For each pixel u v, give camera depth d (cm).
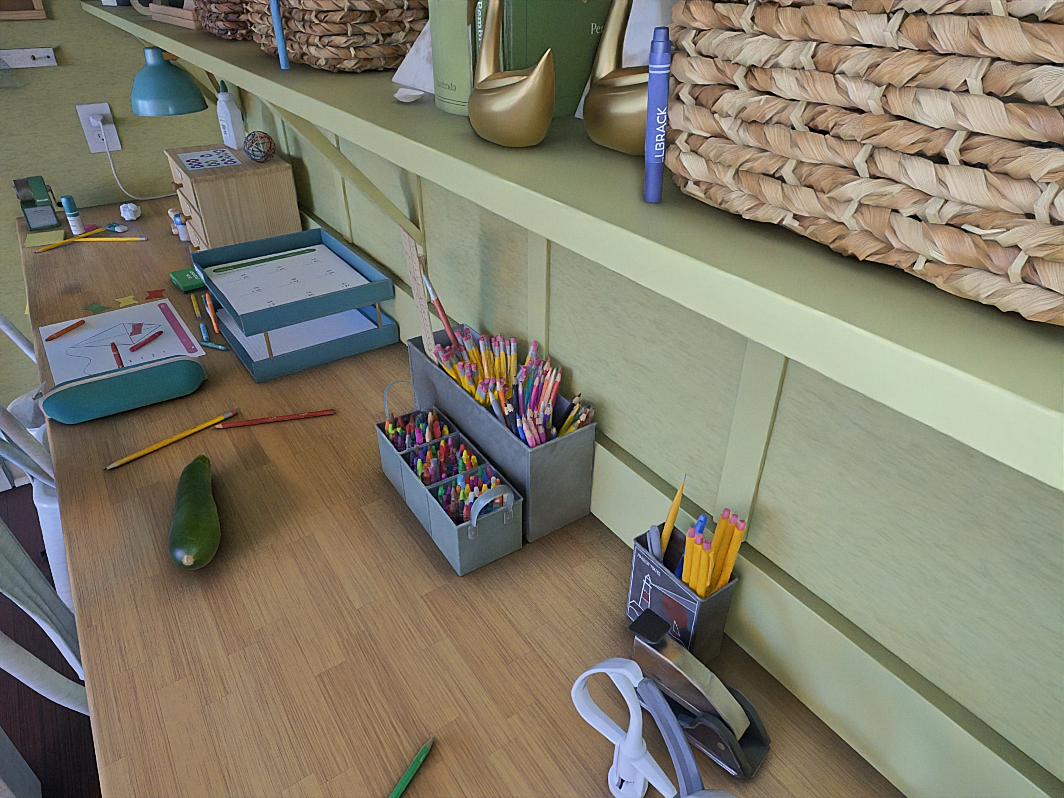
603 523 81.0
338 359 113.7
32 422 188.7
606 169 33.9
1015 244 18.4
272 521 80.9
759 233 26.0
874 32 19.8
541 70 34.4
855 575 54.5
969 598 46.9
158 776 55.6
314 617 69.2
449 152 36.7
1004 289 19.1
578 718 60.1
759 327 22.2
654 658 58.7
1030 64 17.1
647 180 28.7
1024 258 18.4
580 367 78.3
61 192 178.0
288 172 137.6
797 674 60.9
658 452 71.0
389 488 86.1
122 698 61.5
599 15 43.5
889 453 48.6
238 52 75.1
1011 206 18.3
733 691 57.7
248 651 65.7
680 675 57.2
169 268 146.7
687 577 59.4
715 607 60.2
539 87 34.9
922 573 49.4
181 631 67.6
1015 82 17.3
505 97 35.7
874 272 22.8
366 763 56.6
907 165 20.0
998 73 17.7
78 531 79.3
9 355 187.7
